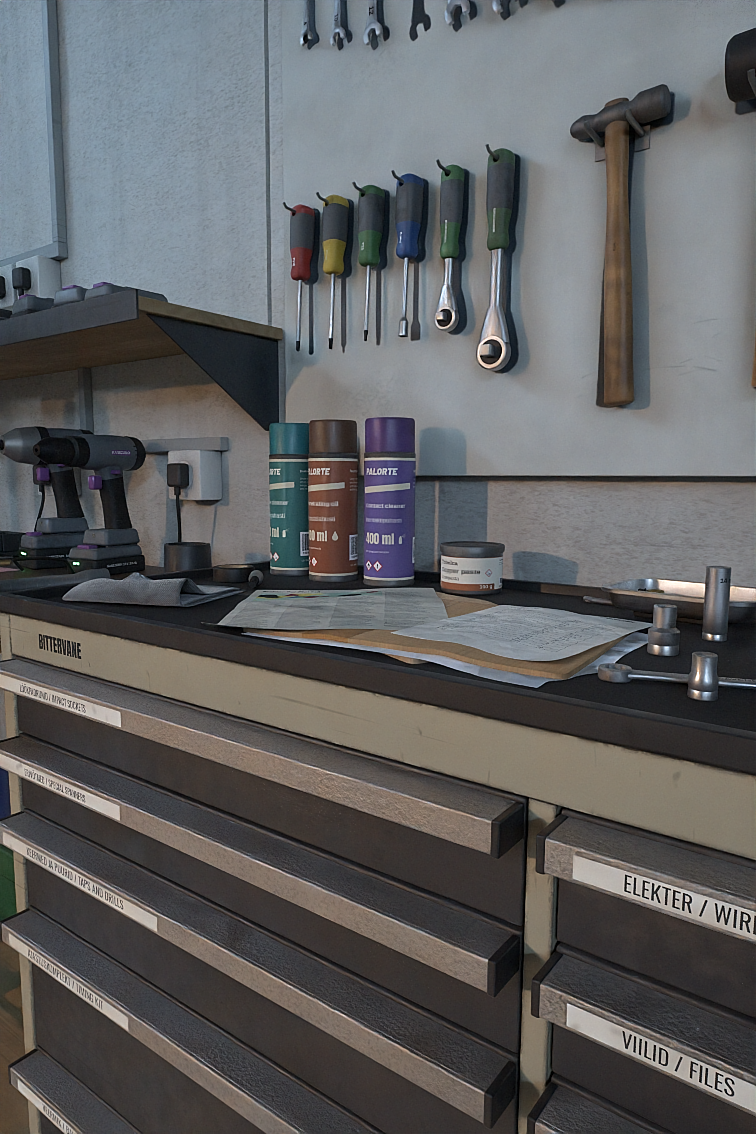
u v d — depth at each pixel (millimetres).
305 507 1053
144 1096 742
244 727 592
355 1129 563
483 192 931
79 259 1494
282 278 1180
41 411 1630
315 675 542
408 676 492
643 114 785
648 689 495
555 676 517
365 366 1064
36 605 764
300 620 688
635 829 417
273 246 1185
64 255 1509
